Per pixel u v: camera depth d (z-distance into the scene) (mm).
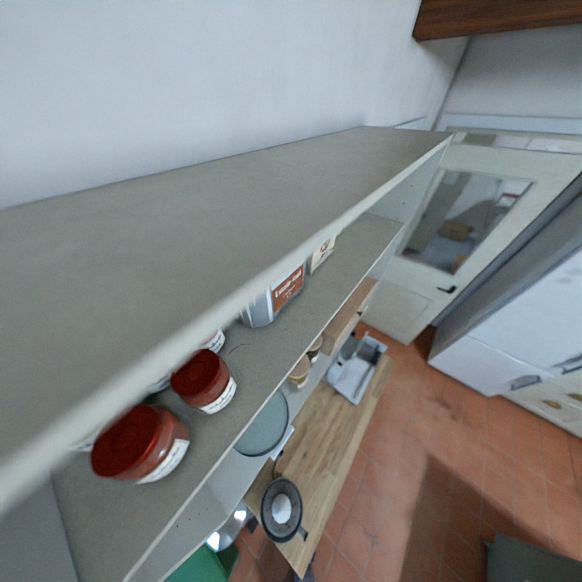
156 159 277
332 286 522
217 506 588
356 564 1282
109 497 250
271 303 393
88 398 74
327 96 484
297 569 752
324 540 1351
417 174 663
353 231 729
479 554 1309
